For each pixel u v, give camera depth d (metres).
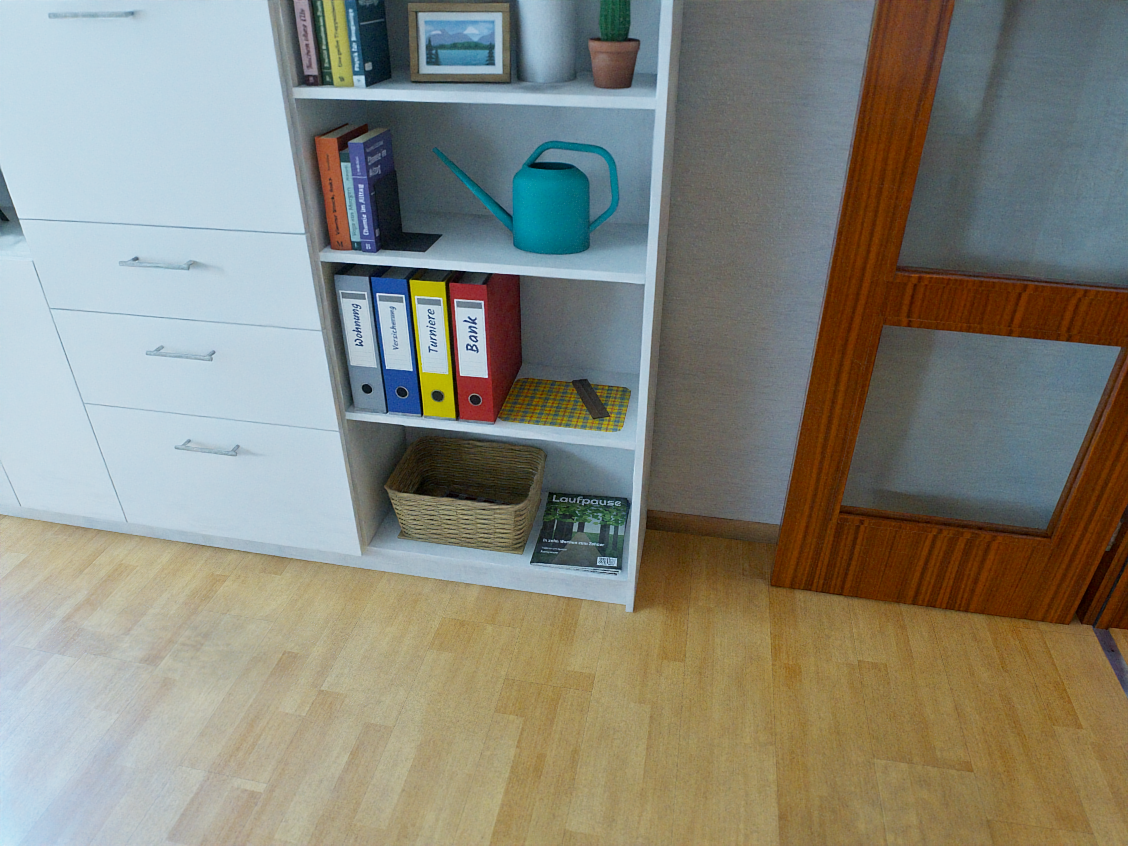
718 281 1.725
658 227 1.354
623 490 2.038
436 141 1.653
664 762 1.497
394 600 1.870
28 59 1.382
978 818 1.392
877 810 1.408
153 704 1.599
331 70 1.346
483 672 1.685
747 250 1.677
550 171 1.427
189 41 1.313
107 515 1.986
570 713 1.595
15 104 1.433
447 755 1.508
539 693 1.638
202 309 1.597
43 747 1.503
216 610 1.834
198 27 1.298
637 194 1.633
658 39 1.472
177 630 1.778
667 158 1.407
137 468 1.875
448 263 1.464
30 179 1.512
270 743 1.525
